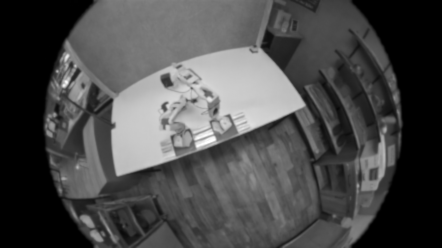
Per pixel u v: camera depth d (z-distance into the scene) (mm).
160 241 581
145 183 1191
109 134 896
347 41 387
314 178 1228
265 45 1120
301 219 998
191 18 525
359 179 399
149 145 639
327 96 1006
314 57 1039
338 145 849
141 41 507
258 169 1310
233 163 1335
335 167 856
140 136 656
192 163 1325
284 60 1486
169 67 865
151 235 555
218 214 1107
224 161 1342
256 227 1023
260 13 592
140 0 205
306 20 743
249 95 768
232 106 737
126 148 621
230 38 819
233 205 1153
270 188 1222
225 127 577
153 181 1213
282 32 931
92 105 764
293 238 839
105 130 845
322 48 824
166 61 801
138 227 489
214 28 674
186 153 633
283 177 1265
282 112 732
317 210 1013
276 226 1005
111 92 695
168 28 528
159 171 1267
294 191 1186
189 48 782
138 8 255
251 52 941
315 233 620
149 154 620
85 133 604
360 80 365
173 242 730
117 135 649
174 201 1142
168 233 802
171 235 815
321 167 1127
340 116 965
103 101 852
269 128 1438
